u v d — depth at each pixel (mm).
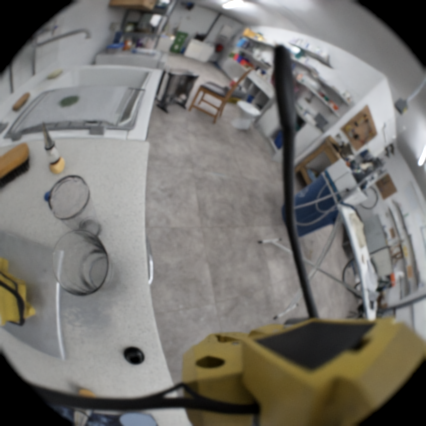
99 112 260
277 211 1881
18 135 125
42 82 195
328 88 1609
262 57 2801
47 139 124
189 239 1220
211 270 1185
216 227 1381
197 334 907
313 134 1934
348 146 1929
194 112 2092
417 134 743
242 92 2737
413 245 1689
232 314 1086
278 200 1996
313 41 1419
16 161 105
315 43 1409
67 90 234
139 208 239
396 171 2248
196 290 1063
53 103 199
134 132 299
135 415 66
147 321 171
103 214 206
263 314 1192
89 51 421
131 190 244
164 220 1193
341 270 2157
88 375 83
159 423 72
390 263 2163
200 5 2117
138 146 288
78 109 235
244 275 1292
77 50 298
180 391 610
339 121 1629
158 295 931
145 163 280
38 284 103
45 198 155
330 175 862
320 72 1624
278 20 1457
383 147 2062
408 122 839
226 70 4482
